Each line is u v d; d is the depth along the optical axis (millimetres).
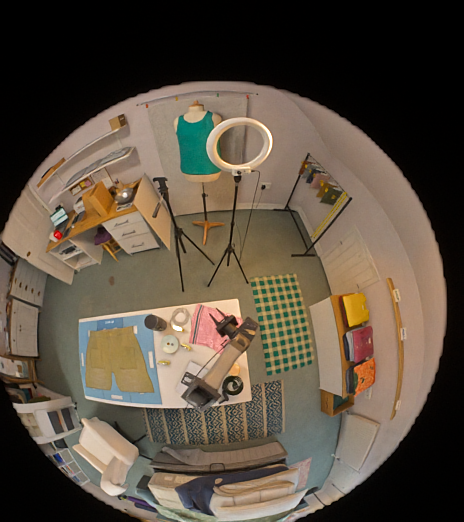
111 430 1022
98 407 1379
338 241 1394
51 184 638
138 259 1828
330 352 1299
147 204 1283
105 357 826
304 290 1725
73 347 1554
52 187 695
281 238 1895
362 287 1170
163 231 1682
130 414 1388
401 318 695
